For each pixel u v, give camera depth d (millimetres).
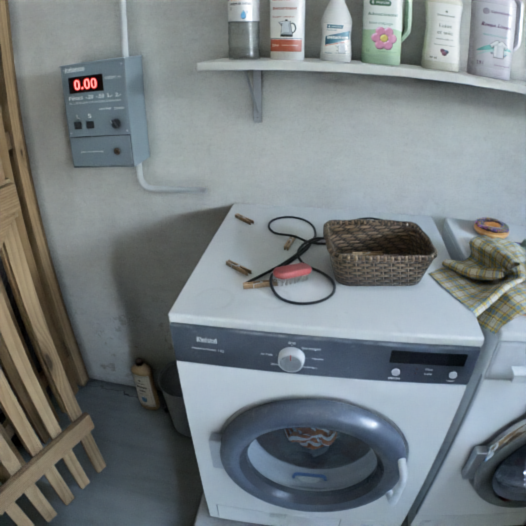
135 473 1458
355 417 816
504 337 727
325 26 897
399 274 842
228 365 830
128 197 1377
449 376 760
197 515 1226
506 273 811
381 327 750
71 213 1443
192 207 1362
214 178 1300
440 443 874
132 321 1658
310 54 1071
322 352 777
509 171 1137
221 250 1009
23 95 1233
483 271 837
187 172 1303
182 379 879
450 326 747
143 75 1161
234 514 1178
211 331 791
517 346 731
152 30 1088
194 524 1196
